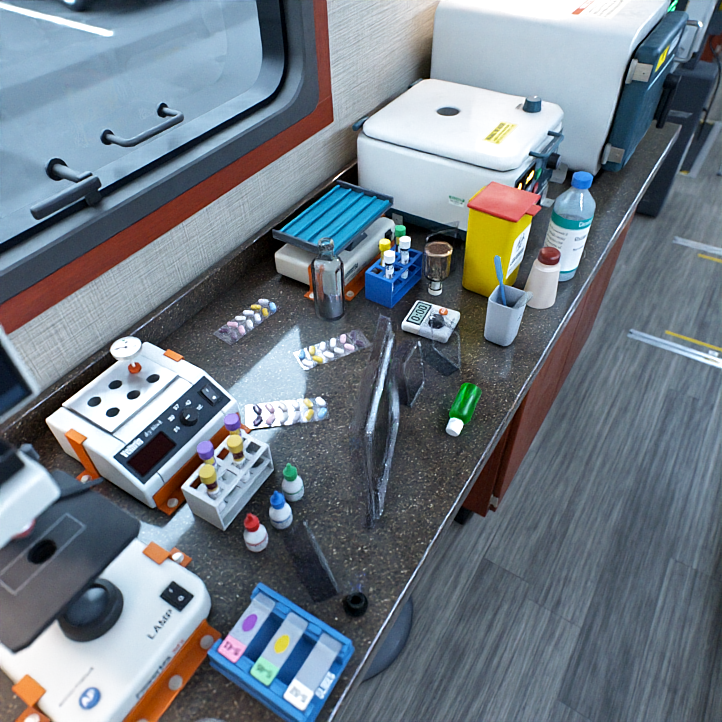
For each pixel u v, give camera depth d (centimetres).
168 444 82.8
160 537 79.8
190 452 84.6
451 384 98.2
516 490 187.3
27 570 56.3
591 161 138.4
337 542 78.7
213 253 112.5
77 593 54.9
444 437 90.6
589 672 150.5
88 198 87.5
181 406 85.8
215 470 79.4
